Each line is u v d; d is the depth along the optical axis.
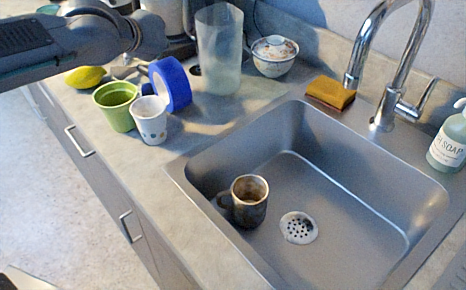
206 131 0.745
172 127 0.758
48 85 0.886
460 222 0.570
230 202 0.811
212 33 0.968
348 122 0.750
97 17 0.469
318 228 0.755
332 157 0.815
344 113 0.772
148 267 1.264
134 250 1.394
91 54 0.488
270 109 0.789
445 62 0.681
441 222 0.568
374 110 0.777
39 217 1.672
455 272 0.506
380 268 0.687
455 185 0.621
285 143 0.902
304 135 0.860
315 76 0.879
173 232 0.571
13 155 1.979
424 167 0.654
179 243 0.556
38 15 0.440
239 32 1.064
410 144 0.698
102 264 1.491
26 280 0.798
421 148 0.689
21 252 1.542
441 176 0.637
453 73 0.679
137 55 0.618
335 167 0.822
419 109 0.651
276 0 0.954
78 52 0.462
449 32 0.650
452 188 0.617
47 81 0.900
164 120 0.688
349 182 0.807
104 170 0.933
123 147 0.717
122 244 1.556
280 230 0.753
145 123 0.663
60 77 0.911
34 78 0.442
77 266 1.487
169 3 0.870
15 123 2.181
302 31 0.897
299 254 0.713
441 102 0.697
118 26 0.526
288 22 0.920
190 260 0.535
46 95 1.214
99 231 1.608
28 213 1.690
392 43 0.749
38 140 2.063
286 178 0.858
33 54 0.410
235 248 0.547
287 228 0.757
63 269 1.479
